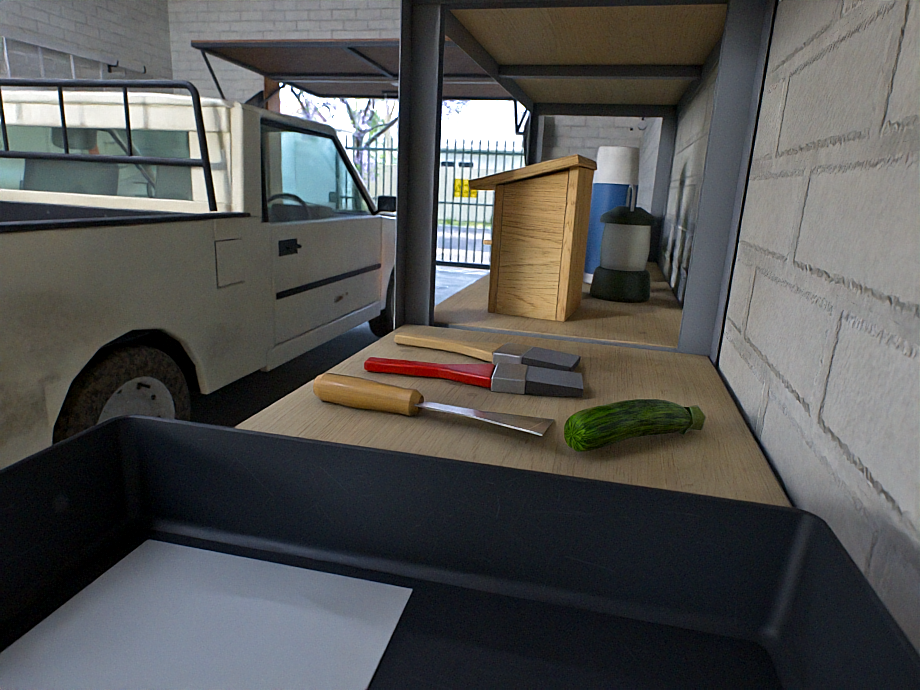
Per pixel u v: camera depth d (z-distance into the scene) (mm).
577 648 247
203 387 2399
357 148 8271
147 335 2236
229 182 2545
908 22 308
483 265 8184
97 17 4990
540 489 274
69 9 4737
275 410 490
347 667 230
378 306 4094
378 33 5292
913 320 269
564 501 272
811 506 365
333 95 6525
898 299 285
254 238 2593
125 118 2487
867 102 349
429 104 745
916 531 248
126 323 1950
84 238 1760
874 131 335
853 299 338
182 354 2333
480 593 277
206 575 279
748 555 258
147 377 2099
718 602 262
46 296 1661
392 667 232
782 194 508
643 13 825
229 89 5765
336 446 292
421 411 504
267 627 248
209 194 2465
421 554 289
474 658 239
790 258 465
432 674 230
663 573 266
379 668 231
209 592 268
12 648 231
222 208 2571
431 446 437
